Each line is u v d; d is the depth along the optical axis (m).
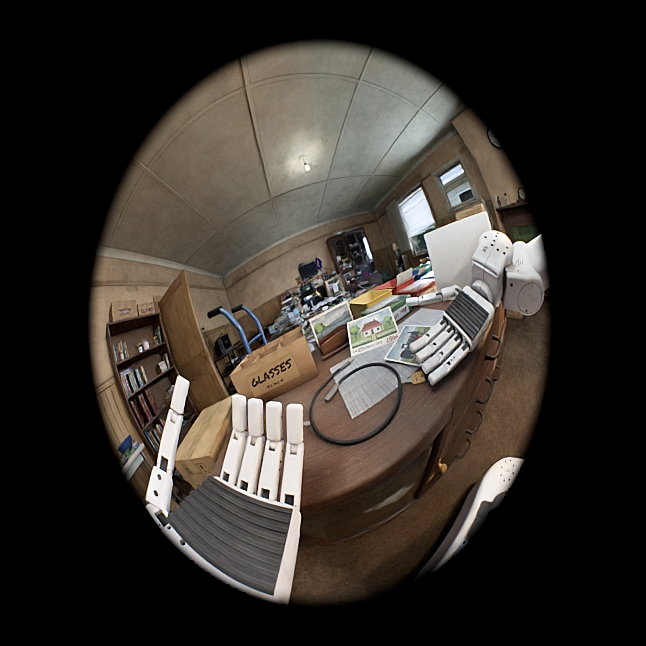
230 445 0.084
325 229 4.016
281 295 4.049
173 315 1.163
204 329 2.275
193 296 2.088
